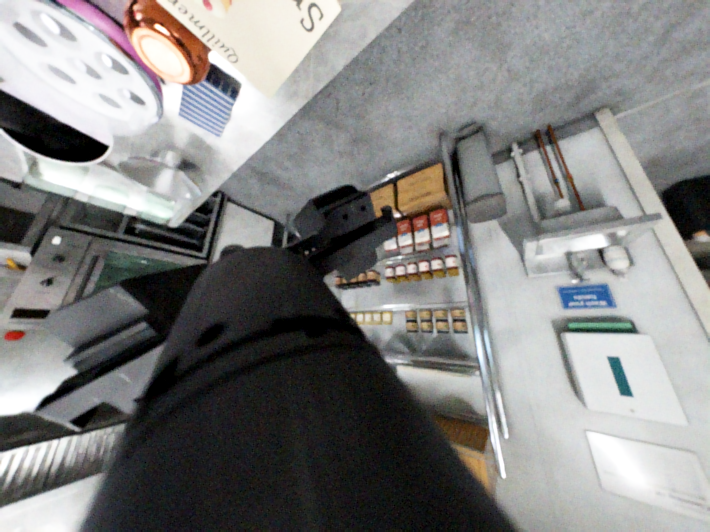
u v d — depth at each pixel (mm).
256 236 2278
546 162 1352
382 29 270
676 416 787
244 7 183
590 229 890
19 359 1373
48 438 1353
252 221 2273
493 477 972
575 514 933
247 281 57
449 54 994
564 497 963
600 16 871
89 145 345
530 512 1012
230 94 331
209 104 341
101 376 79
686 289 902
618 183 1125
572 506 943
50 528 901
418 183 1503
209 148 453
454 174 1683
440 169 1429
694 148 1506
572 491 954
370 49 978
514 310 1253
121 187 581
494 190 1168
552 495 984
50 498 912
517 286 1274
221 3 181
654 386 833
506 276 1321
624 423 918
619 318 1003
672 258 946
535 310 1195
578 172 1240
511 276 1306
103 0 247
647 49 973
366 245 116
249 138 428
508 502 1064
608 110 1219
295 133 1406
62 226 1245
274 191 2012
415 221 1462
